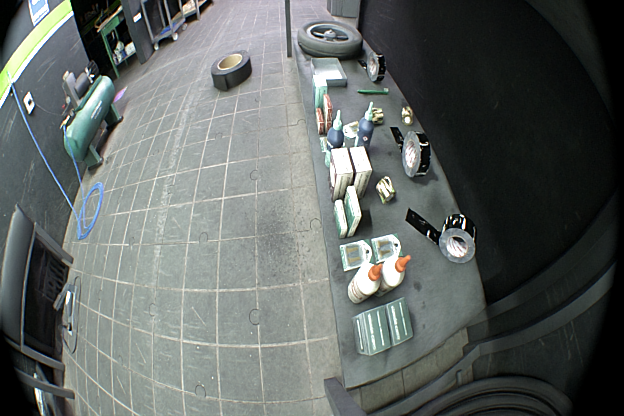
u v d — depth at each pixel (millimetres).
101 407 252
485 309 394
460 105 546
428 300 443
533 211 247
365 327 335
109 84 1000
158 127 1110
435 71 655
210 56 1585
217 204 814
